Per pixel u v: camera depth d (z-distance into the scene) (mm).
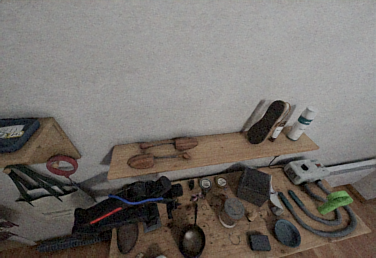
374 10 511
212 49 496
